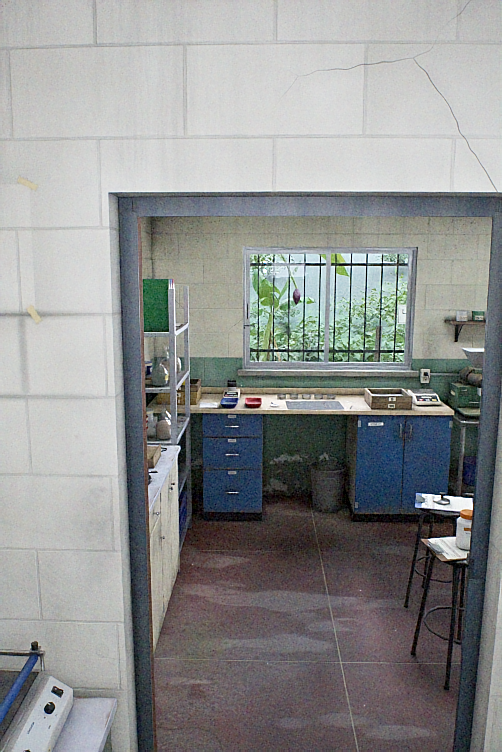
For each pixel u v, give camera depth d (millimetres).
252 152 1347
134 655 1673
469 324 4671
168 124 1343
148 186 1367
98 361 1439
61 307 1420
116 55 1321
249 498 4561
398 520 4613
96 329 1426
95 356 1437
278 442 5094
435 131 1326
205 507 4585
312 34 1300
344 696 2703
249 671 2879
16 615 1561
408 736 2458
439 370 4945
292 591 3615
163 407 4493
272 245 4821
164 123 1342
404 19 1289
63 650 1574
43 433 1474
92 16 1309
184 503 4301
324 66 1311
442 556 2725
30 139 1358
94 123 1347
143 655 1665
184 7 1300
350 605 3459
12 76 1336
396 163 1340
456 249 4777
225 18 1301
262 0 1292
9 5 1310
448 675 2733
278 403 4634
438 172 1340
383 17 1289
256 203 1450
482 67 1300
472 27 1286
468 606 1608
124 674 1579
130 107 1339
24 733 1314
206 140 1346
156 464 3291
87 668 1580
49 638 1569
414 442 4444
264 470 5139
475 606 1608
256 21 1300
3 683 1444
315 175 1351
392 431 4436
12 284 1415
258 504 4566
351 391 4968
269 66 1315
